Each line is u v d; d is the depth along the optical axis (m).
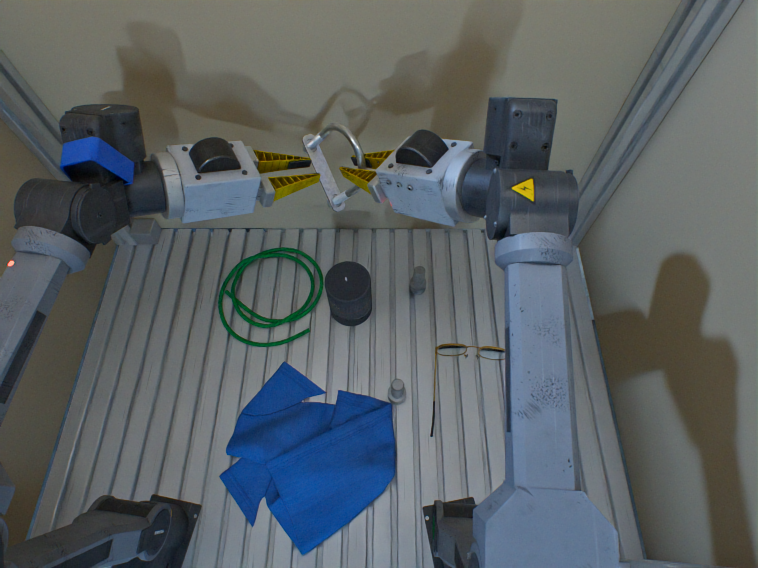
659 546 0.640
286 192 0.585
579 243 0.904
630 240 0.717
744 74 0.491
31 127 0.654
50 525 0.697
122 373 0.803
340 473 0.702
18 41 0.583
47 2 0.540
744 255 0.491
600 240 0.817
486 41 0.578
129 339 0.844
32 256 0.391
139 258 0.908
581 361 0.817
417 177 0.465
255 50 0.592
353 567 0.669
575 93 0.645
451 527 0.525
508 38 0.575
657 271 0.646
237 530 0.692
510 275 0.344
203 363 0.814
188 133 0.715
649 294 0.666
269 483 0.718
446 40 0.578
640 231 0.689
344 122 0.694
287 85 0.637
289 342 0.839
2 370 0.351
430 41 0.579
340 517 0.684
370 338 0.841
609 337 0.783
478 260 0.899
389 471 0.701
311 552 0.678
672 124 0.614
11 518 0.662
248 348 0.834
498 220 0.349
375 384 0.790
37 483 0.712
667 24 0.557
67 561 0.442
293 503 0.699
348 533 0.689
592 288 0.847
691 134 0.576
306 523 0.688
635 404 0.702
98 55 0.600
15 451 0.669
